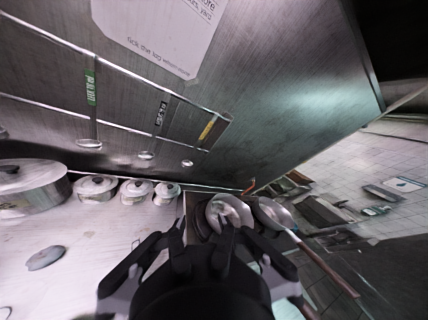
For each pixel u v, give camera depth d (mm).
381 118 1329
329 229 1402
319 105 391
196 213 409
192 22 207
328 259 1359
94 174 419
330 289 1113
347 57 295
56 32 192
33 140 317
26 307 198
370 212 1152
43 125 293
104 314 60
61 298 218
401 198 1082
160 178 551
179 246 89
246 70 279
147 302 55
